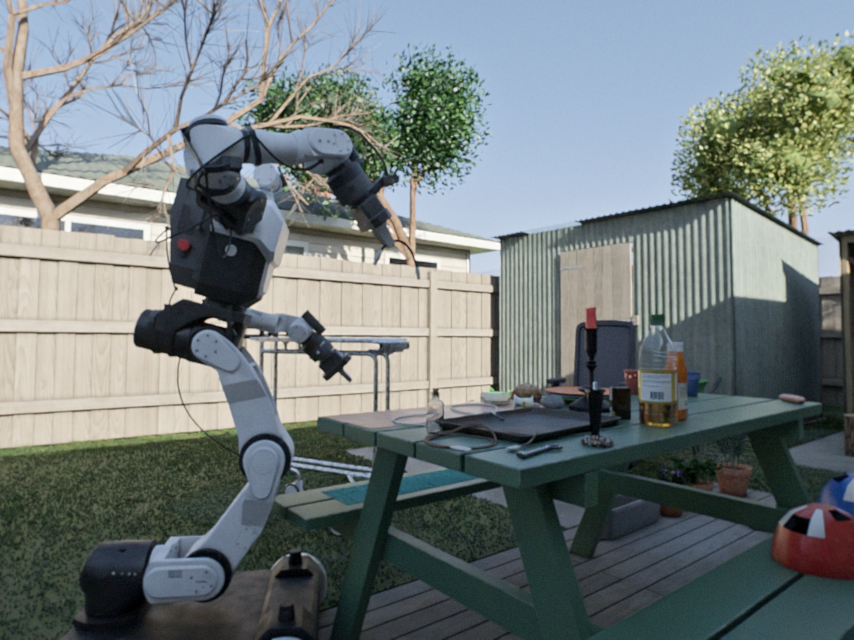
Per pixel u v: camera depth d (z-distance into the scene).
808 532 1.170
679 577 2.104
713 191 9.490
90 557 1.439
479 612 1.206
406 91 8.398
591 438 1.140
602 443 1.068
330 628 1.725
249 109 6.208
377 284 6.425
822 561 1.140
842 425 5.741
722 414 1.536
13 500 2.960
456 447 1.032
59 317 4.472
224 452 4.272
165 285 4.989
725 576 1.142
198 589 1.426
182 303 1.491
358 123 7.222
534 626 1.083
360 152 7.973
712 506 1.865
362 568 1.523
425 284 6.788
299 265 5.815
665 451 1.180
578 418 1.444
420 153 8.634
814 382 6.201
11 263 4.298
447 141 8.604
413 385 6.615
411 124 8.328
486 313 7.471
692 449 4.237
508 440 1.147
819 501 1.481
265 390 1.615
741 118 8.626
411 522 2.702
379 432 1.234
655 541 2.482
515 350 7.067
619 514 2.518
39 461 3.873
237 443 4.625
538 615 1.030
